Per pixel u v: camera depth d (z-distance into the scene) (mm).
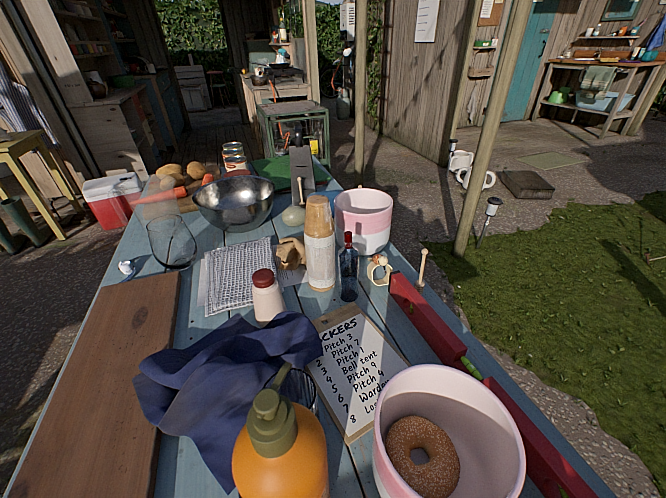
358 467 372
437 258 1938
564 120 4760
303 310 590
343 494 351
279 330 495
